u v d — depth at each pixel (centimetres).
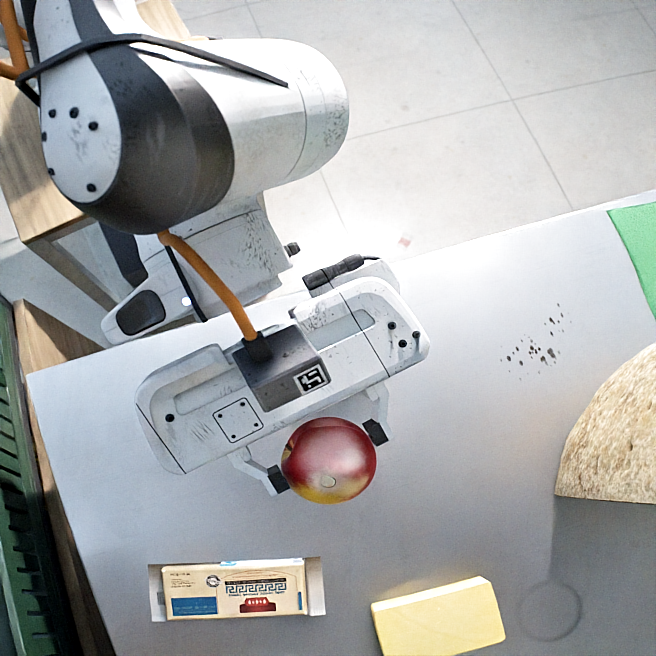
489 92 179.6
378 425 45.6
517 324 72.5
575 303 73.2
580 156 174.8
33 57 29.8
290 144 33.5
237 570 63.8
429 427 69.8
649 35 186.2
